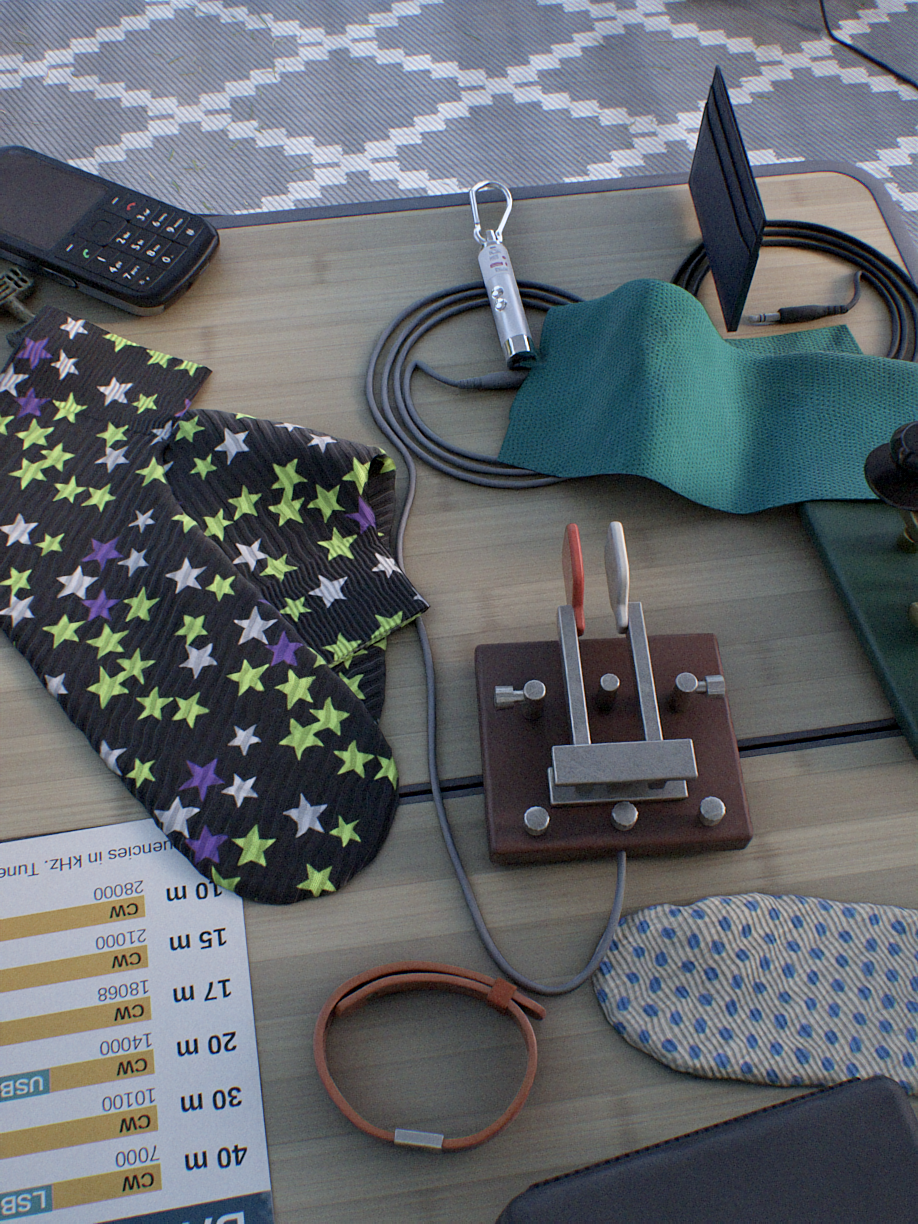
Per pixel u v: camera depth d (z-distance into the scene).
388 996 0.401
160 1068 0.388
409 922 0.414
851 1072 0.387
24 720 0.450
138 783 0.434
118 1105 0.383
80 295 0.558
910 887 0.421
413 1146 0.368
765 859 0.426
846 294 0.562
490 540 0.492
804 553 0.490
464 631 0.471
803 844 0.429
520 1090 0.374
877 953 0.406
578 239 0.578
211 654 0.453
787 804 0.436
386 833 0.428
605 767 0.400
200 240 0.554
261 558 0.478
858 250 0.572
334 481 0.482
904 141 1.643
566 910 0.416
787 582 0.483
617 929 0.408
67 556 0.482
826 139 1.643
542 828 0.402
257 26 1.758
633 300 0.502
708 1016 0.394
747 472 0.506
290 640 0.456
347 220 0.584
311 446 0.486
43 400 0.519
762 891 0.420
